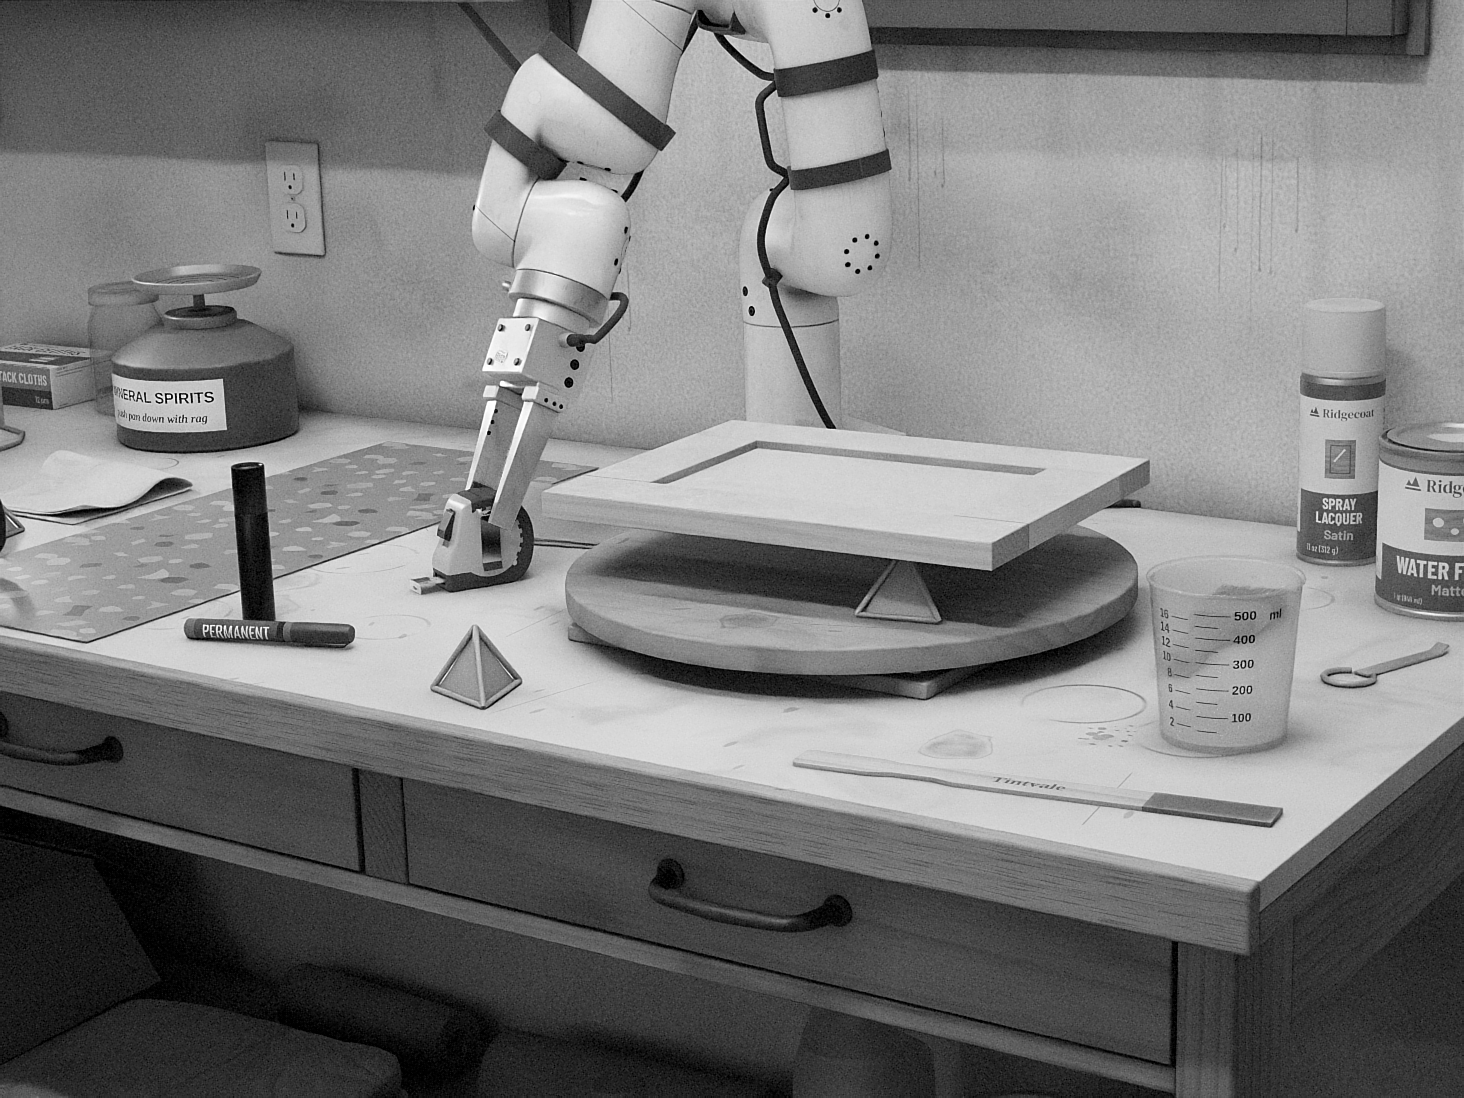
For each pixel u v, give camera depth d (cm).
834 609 189.8
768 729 176.9
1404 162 211.4
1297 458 222.2
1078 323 230.6
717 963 177.9
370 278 274.3
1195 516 227.6
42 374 286.6
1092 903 153.4
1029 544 184.0
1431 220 211.3
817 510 188.9
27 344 300.4
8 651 201.6
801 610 189.8
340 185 273.7
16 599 213.1
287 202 277.4
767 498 192.8
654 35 210.9
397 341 274.1
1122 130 224.3
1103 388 230.7
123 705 195.8
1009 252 232.8
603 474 201.7
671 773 169.0
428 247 269.1
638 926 180.8
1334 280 216.9
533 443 211.3
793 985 174.8
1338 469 209.0
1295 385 220.8
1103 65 223.9
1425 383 214.6
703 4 214.2
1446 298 212.0
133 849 314.8
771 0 206.4
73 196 295.8
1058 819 159.1
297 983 288.9
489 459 215.4
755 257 221.1
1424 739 170.8
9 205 301.9
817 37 206.1
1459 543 194.1
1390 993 228.4
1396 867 176.9
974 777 165.7
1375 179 213.1
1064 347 231.9
